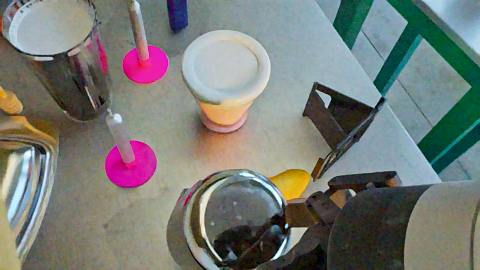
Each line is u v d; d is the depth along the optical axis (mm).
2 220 66
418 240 182
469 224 168
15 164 451
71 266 445
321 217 283
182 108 533
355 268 204
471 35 621
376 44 1743
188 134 518
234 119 497
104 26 583
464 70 642
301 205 327
